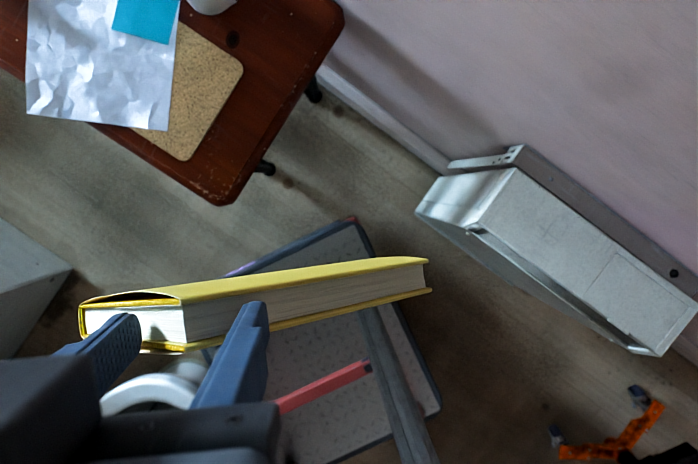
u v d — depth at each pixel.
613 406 1.579
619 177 0.644
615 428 1.586
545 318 1.545
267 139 0.759
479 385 1.561
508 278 1.355
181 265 1.502
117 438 0.132
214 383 0.180
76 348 0.223
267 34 0.736
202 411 0.142
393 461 1.580
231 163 0.754
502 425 1.576
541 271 0.798
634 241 0.792
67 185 1.470
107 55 0.728
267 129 0.751
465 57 0.624
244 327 0.231
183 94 0.737
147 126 0.740
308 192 1.489
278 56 0.739
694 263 0.758
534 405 1.572
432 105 0.938
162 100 0.737
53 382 0.120
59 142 1.457
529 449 1.586
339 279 0.337
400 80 0.927
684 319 0.786
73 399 0.125
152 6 0.722
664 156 0.513
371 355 0.985
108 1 0.724
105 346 0.235
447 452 1.581
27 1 0.724
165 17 0.724
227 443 0.126
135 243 1.492
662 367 1.569
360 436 1.367
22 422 0.106
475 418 1.572
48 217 1.478
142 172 1.471
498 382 1.562
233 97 0.744
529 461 1.590
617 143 0.558
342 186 1.489
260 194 1.486
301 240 1.341
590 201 0.783
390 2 0.623
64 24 0.726
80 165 1.465
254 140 0.751
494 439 1.580
